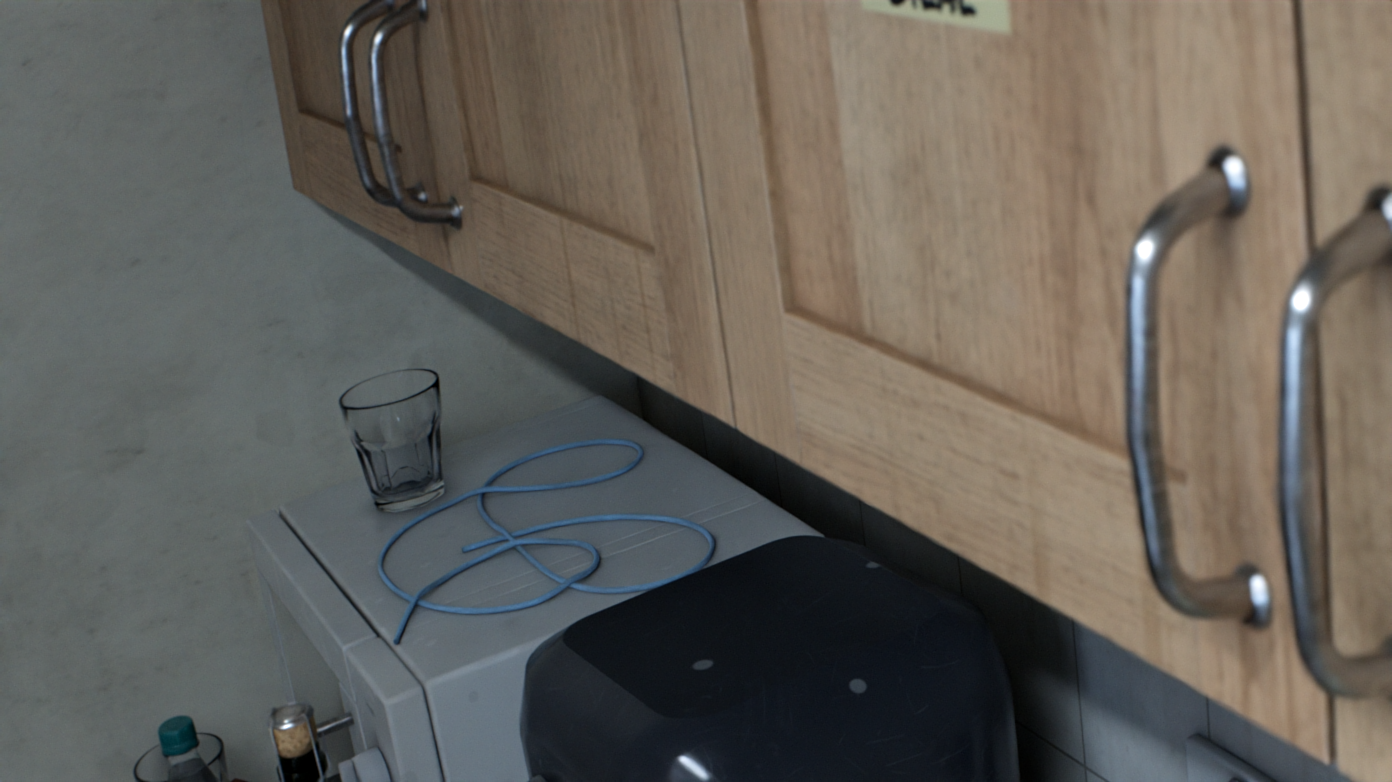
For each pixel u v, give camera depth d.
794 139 0.912
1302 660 0.620
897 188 0.846
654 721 1.268
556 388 1.996
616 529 1.648
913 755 1.305
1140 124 0.689
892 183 0.848
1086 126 0.717
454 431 1.955
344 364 1.875
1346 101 0.585
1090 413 0.773
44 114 1.653
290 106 1.675
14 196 1.661
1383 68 0.567
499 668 1.480
